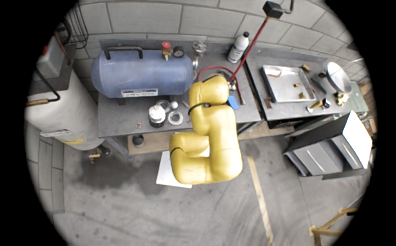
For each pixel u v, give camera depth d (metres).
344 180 2.151
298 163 1.895
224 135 0.388
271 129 1.843
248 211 1.653
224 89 0.435
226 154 0.372
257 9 0.869
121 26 0.815
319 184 2.003
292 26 1.025
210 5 0.808
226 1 0.797
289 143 2.110
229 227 1.549
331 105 1.288
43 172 1.040
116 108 0.817
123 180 1.471
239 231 1.556
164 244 1.358
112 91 0.679
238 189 1.714
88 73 1.087
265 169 1.881
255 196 1.732
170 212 1.473
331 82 1.158
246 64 1.193
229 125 0.400
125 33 0.866
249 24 0.971
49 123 0.723
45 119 0.680
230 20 0.922
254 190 1.754
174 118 0.878
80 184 1.356
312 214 1.819
